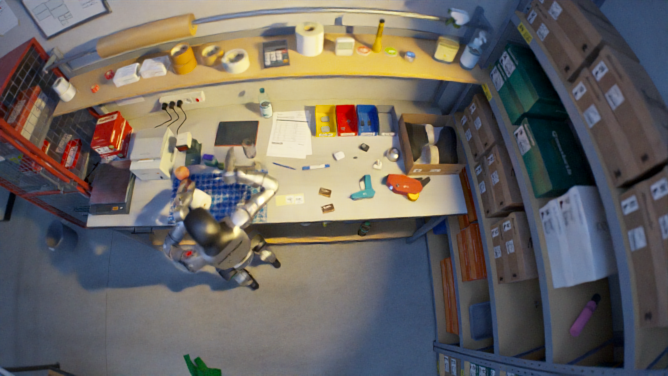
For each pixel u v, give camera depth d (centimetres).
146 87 101.8
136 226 134.2
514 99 105.9
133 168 129.9
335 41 110.1
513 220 113.6
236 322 201.0
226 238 108.1
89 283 205.1
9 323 178.8
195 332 196.7
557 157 92.7
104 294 202.6
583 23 55.0
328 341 197.3
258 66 104.1
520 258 107.1
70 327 188.3
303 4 102.2
